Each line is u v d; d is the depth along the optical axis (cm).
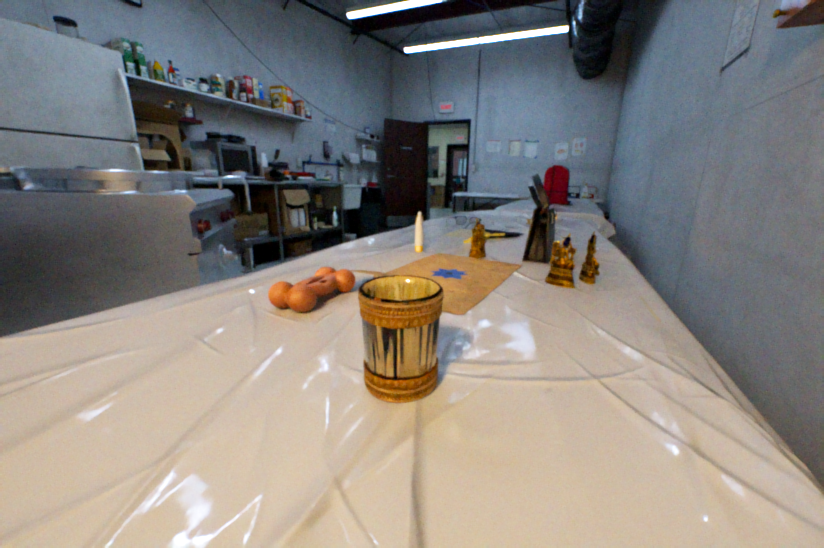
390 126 632.0
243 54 385.7
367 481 22.7
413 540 18.9
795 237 87.1
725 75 145.3
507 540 19.3
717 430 25.9
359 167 618.6
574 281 71.5
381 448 25.6
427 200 767.2
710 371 37.3
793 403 80.1
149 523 19.6
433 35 616.1
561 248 66.8
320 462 24.1
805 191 85.6
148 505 20.6
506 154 625.5
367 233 568.3
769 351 91.4
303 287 49.7
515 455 25.3
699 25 190.8
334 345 41.0
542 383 34.3
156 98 312.8
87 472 22.8
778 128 101.0
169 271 147.4
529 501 21.7
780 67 104.2
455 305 55.2
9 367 34.5
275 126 438.0
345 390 32.5
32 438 25.4
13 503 20.6
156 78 290.6
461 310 52.8
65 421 27.2
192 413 28.7
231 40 371.0
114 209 135.4
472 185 664.2
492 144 631.0
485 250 101.5
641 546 19.1
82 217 132.5
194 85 319.2
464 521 20.3
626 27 513.8
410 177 677.0
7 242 126.8
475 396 32.1
